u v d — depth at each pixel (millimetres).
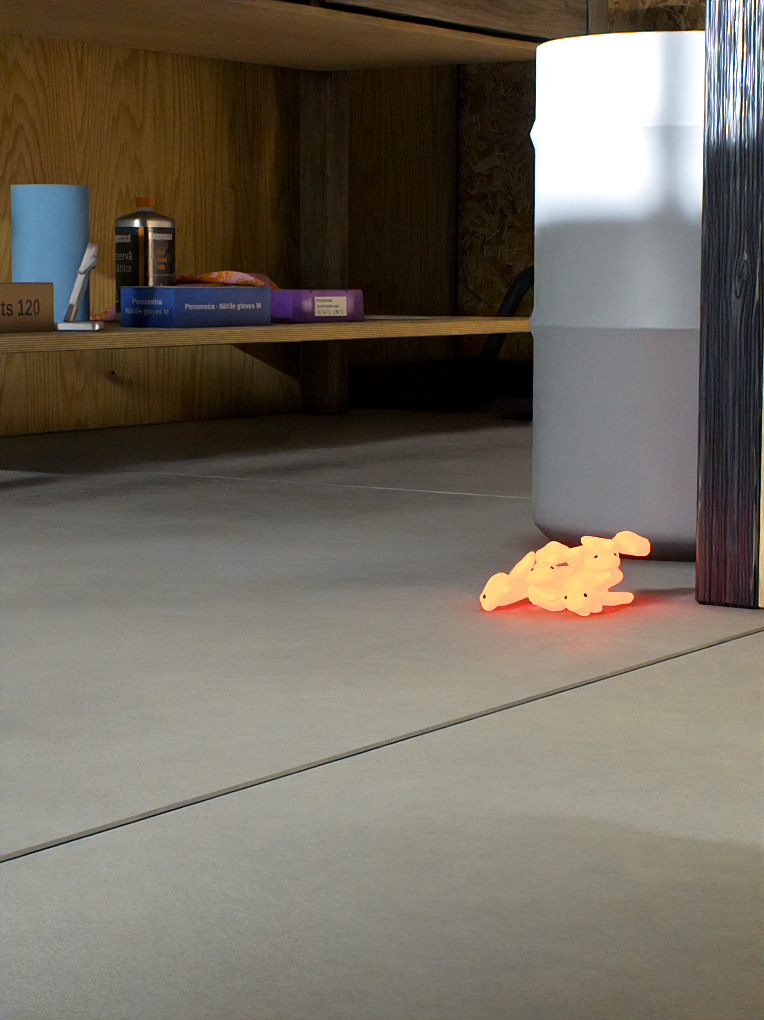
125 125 4205
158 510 2786
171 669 1685
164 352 4338
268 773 1340
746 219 1962
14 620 1916
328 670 1683
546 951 993
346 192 4601
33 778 1325
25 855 1163
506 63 5208
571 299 2332
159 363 4327
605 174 2288
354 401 4823
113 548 2408
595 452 2321
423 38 3877
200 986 943
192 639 1821
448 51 4108
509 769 1353
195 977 954
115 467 3381
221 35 3839
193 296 3519
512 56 4200
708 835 1197
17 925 1029
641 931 1023
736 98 1958
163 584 2136
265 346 4599
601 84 2283
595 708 1541
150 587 2116
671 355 2275
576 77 2306
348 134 4935
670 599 2051
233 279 3969
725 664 1715
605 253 2295
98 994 932
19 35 3961
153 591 2090
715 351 1989
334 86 4544
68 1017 903
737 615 1958
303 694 1588
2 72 3932
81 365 4145
